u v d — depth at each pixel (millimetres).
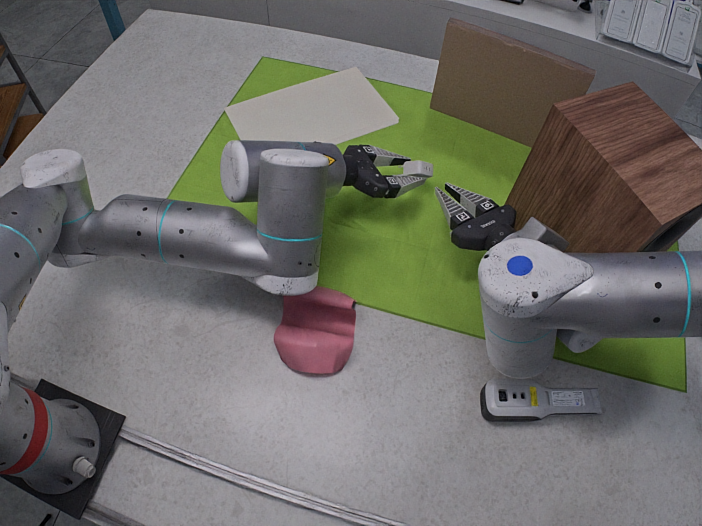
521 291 495
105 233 674
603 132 648
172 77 1162
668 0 1189
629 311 474
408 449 726
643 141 646
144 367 772
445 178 1017
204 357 788
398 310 850
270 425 735
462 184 1011
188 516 655
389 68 1210
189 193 966
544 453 727
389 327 833
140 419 726
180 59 1203
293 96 1131
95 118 1078
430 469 710
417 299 863
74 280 849
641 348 828
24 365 756
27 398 540
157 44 1239
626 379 796
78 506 623
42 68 2322
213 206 693
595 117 665
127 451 697
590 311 488
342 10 1458
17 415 498
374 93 1150
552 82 919
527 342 554
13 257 484
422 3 1355
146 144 1036
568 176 703
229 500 672
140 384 756
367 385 778
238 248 666
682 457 721
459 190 847
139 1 2677
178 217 669
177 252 673
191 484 680
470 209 826
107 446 675
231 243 664
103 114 1085
